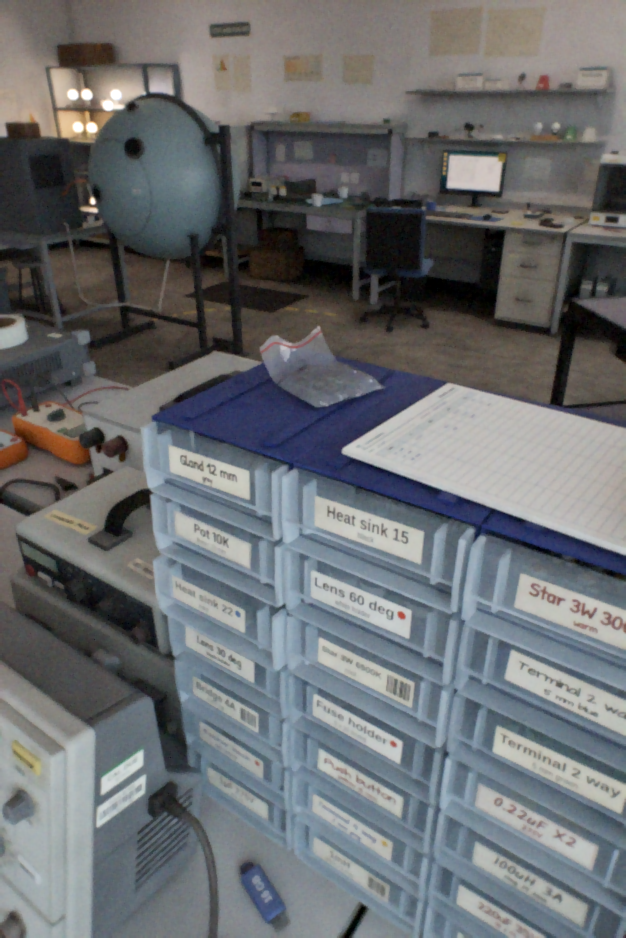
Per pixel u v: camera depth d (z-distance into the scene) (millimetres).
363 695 441
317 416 446
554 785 363
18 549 940
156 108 4272
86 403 1351
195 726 573
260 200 6180
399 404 466
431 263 5315
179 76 6997
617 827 362
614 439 405
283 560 424
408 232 4889
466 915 471
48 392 1406
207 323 5545
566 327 2267
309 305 5953
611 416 2365
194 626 499
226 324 5515
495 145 5525
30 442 1183
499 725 407
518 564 390
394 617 381
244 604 498
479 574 343
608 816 369
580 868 377
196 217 4416
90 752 412
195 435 494
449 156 5607
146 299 6183
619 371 4518
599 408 2423
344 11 5784
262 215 7103
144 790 475
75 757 403
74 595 625
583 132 5136
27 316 5769
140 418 952
